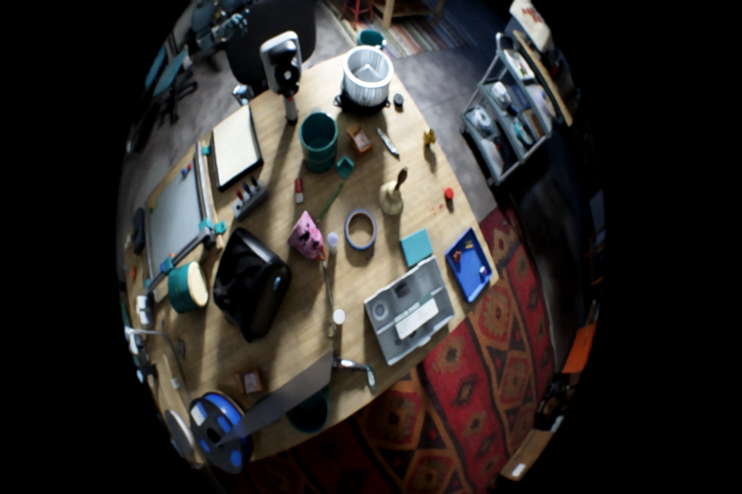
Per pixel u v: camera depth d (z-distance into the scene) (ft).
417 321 1.787
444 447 3.792
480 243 2.193
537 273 4.967
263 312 1.555
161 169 4.342
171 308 1.656
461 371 4.226
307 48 2.740
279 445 1.561
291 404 0.961
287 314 1.843
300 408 1.641
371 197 2.149
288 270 1.784
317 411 1.665
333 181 2.140
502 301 4.667
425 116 5.483
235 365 1.675
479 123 4.965
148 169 4.266
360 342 1.866
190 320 1.680
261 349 1.747
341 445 3.661
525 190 5.513
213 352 1.662
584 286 5.321
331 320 1.878
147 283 1.442
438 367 4.201
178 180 1.887
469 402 4.077
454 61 6.276
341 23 6.022
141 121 4.556
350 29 5.977
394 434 3.810
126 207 3.822
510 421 3.987
